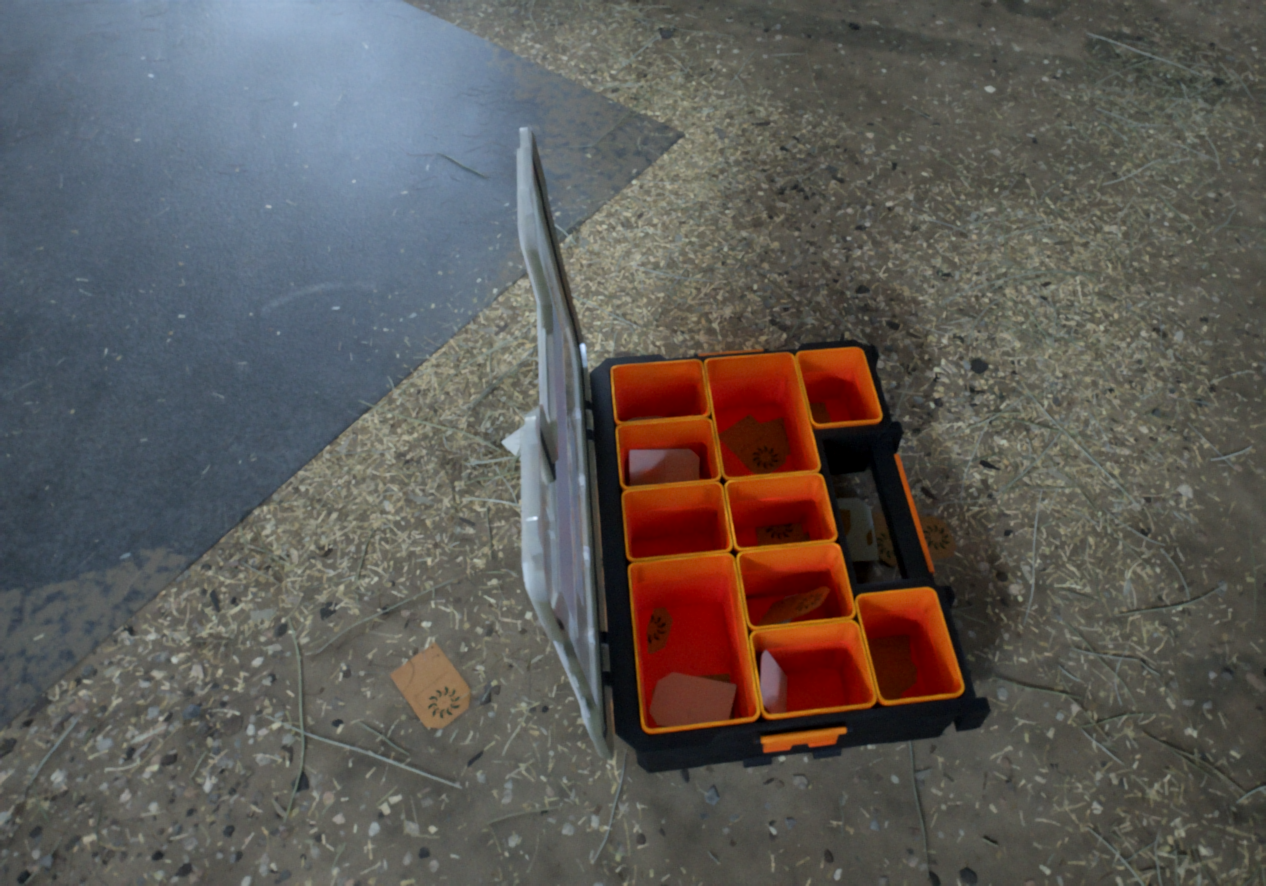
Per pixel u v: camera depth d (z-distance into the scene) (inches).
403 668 38.84
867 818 36.12
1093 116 64.14
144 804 35.32
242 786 35.84
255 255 52.76
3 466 43.83
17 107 59.83
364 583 41.08
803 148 60.75
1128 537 44.11
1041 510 44.82
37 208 54.34
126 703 37.52
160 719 37.21
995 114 63.84
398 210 55.47
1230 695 39.65
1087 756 37.88
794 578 40.38
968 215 57.46
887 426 43.10
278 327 49.63
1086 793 37.00
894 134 62.02
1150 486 45.90
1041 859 35.49
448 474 44.62
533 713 37.99
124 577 40.72
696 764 36.61
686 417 42.66
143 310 49.97
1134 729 38.62
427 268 52.70
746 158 59.89
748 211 56.86
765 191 58.04
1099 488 45.72
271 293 51.07
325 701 37.90
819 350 45.43
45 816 34.86
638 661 35.89
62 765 36.00
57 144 57.82
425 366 48.50
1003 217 57.37
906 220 56.94
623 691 35.08
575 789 36.30
